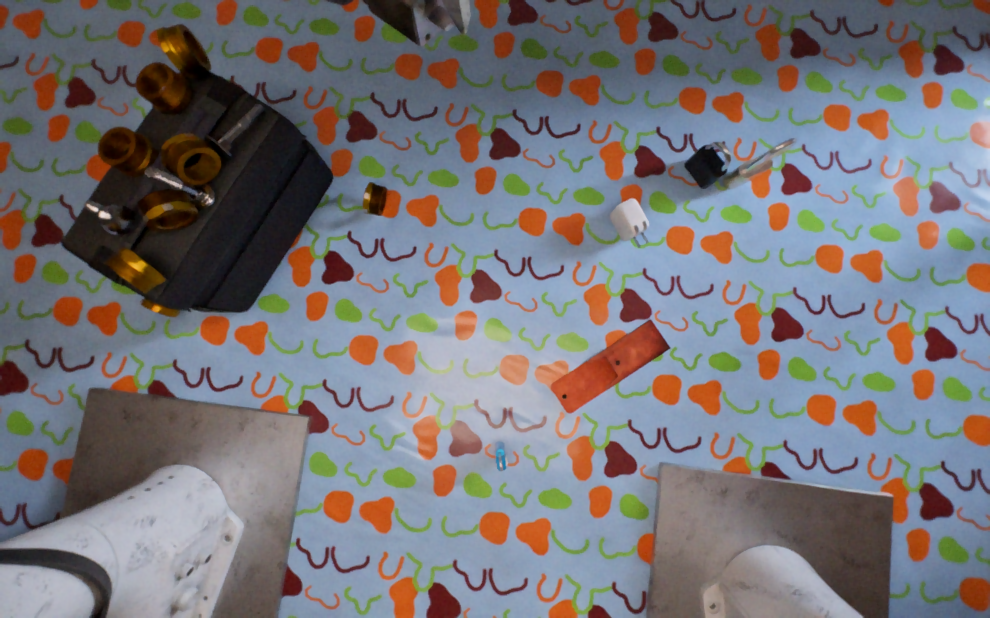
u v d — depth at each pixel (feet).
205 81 1.429
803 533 1.767
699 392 1.864
